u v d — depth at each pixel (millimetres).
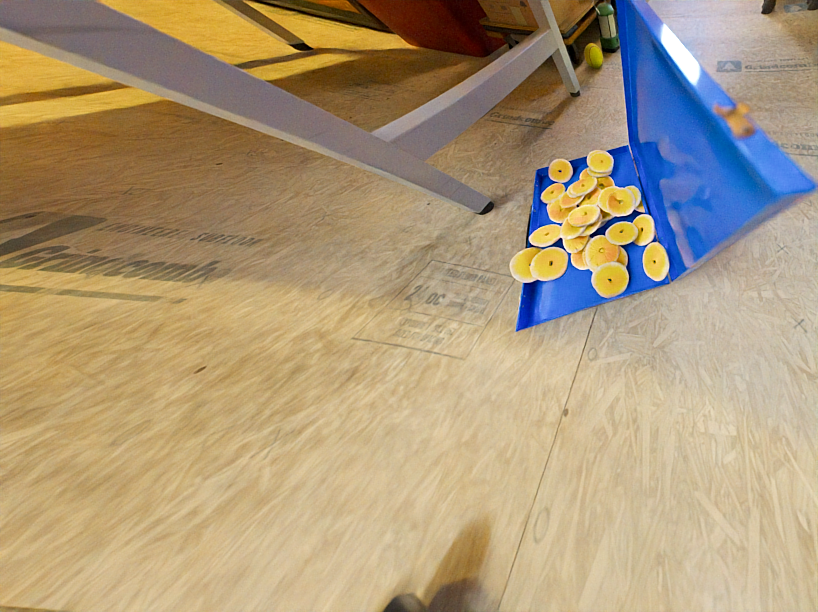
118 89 855
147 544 322
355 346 392
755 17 1157
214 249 521
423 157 391
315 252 500
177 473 347
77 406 400
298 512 311
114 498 344
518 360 352
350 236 517
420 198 571
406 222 529
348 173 637
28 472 369
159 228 557
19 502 358
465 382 345
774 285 388
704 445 290
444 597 267
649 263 382
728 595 251
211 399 380
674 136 215
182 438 363
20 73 883
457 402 334
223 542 312
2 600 323
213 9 1266
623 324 366
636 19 273
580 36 1220
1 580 330
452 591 267
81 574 321
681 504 272
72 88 849
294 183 620
